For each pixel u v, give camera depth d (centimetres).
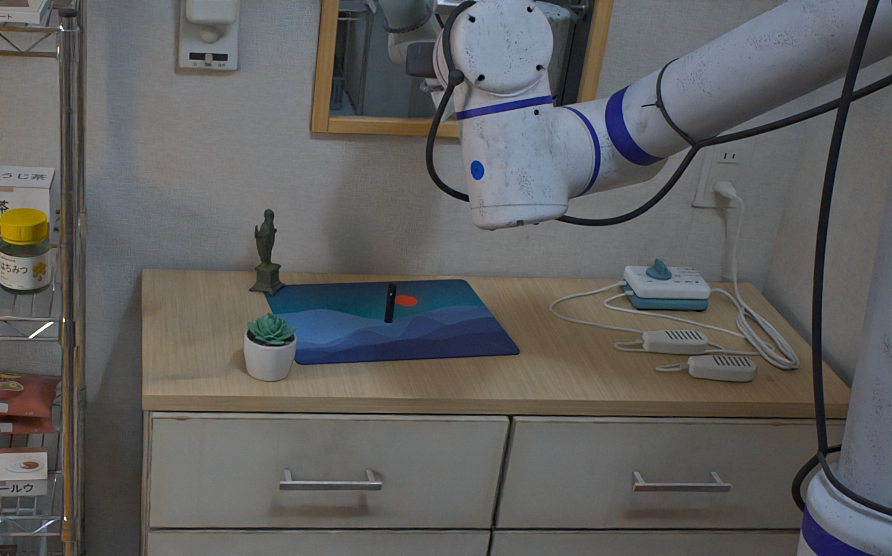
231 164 188.5
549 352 178.9
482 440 168.7
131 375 203.3
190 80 182.2
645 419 170.3
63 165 147.6
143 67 180.8
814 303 105.4
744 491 176.2
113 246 192.9
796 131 193.8
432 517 173.8
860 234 178.7
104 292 196.3
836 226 184.8
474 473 171.0
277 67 182.4
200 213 191.7
